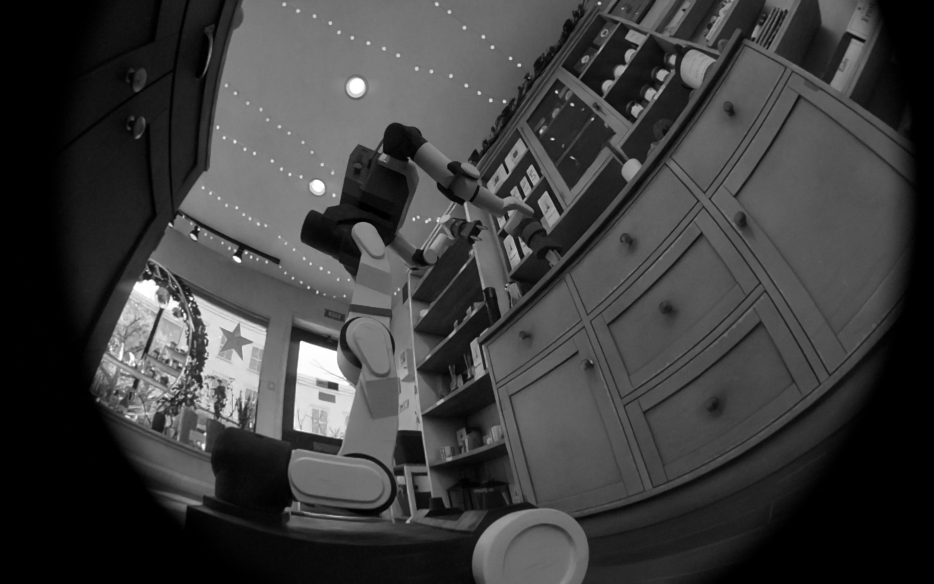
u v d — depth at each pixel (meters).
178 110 0.323
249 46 1.603
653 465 0.454
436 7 1.826
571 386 0.779
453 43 2.002
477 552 0.249
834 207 0.316
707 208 0.621
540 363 0.906
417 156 1.135
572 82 1.665
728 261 0.530
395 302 3.488
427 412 1.547
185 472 0.728
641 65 1.330
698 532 0.220
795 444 0.226
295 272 2.941
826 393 0.221
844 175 0.301
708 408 0.407
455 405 1.519
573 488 0.585
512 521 0.292
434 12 1.845
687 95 1.131
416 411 2.202
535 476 0.704
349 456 0.435
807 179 0.389
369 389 0.570
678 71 0.920
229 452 0.292
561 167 1.608
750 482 0.260
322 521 0.380
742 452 0.304
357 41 1.843
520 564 0.233
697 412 0.447
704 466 0.355
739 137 0.575
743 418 0.348
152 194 0.303
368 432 0.509
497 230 1.842
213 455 0.271
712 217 0.640
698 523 0.251
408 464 1.324
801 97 0.417
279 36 1.647
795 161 0.424
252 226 2.488
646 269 0.727
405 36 1.904
